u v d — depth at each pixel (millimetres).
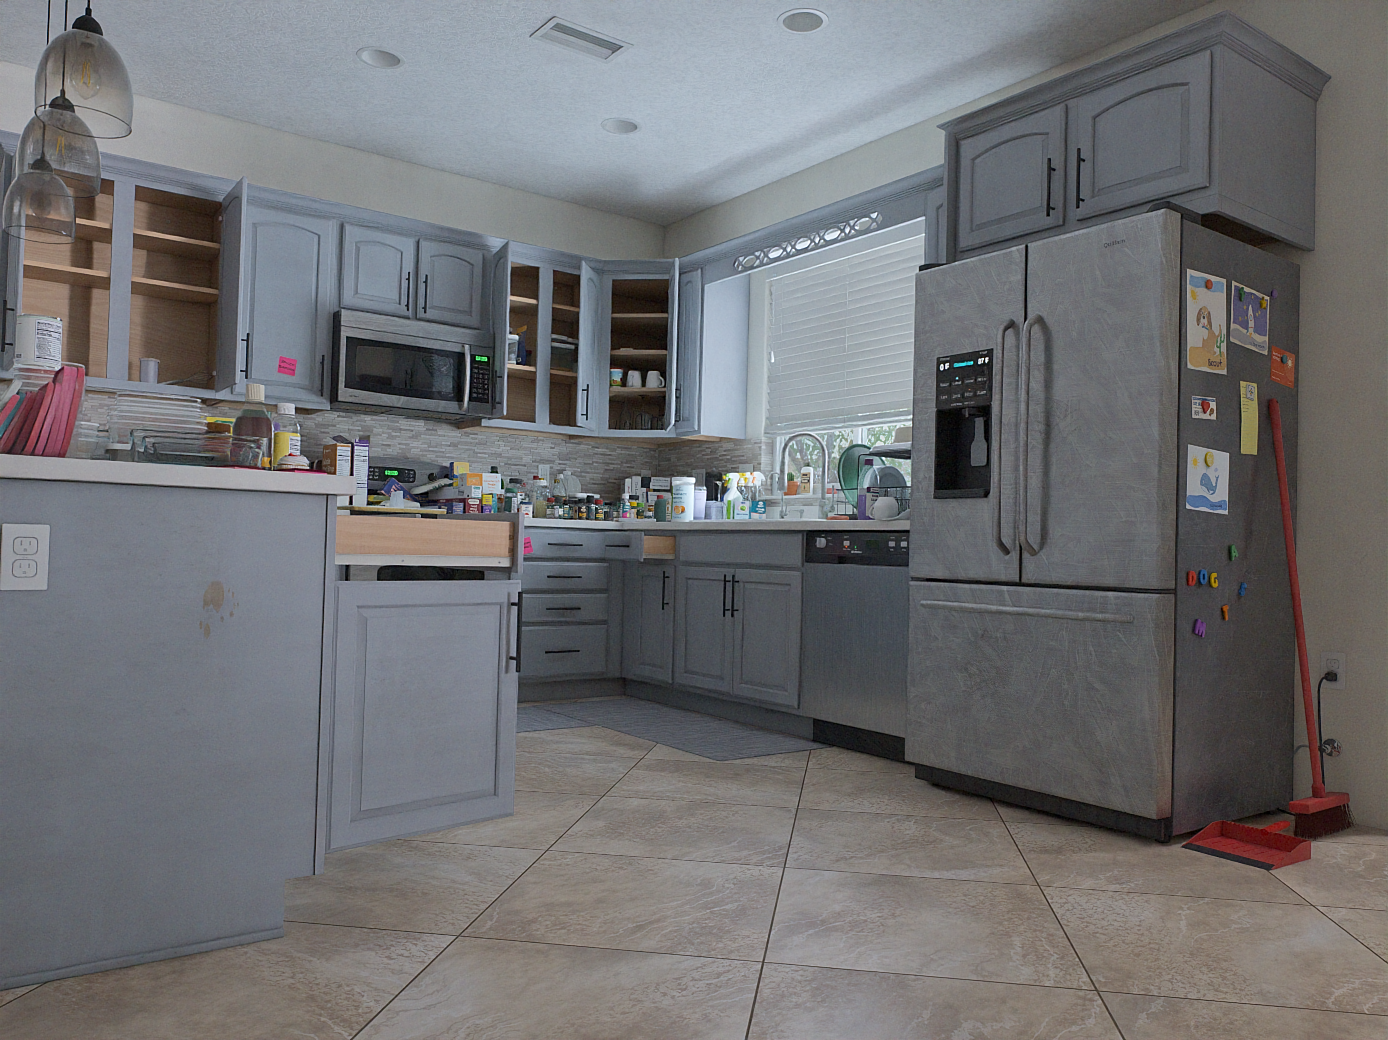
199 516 1981
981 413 3413
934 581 3499
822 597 4221
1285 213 3238
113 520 1896
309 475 2063
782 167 5343
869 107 4596
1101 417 3005
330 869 2490
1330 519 3291
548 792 3324
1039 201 3457
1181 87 3082
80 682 1864
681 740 4270
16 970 1806
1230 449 3074
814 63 4196
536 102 4637
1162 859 2761
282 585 2070
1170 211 2883
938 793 3456
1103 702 2968
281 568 2069
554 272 5693
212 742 1993
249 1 3830
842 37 3978
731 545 4712
